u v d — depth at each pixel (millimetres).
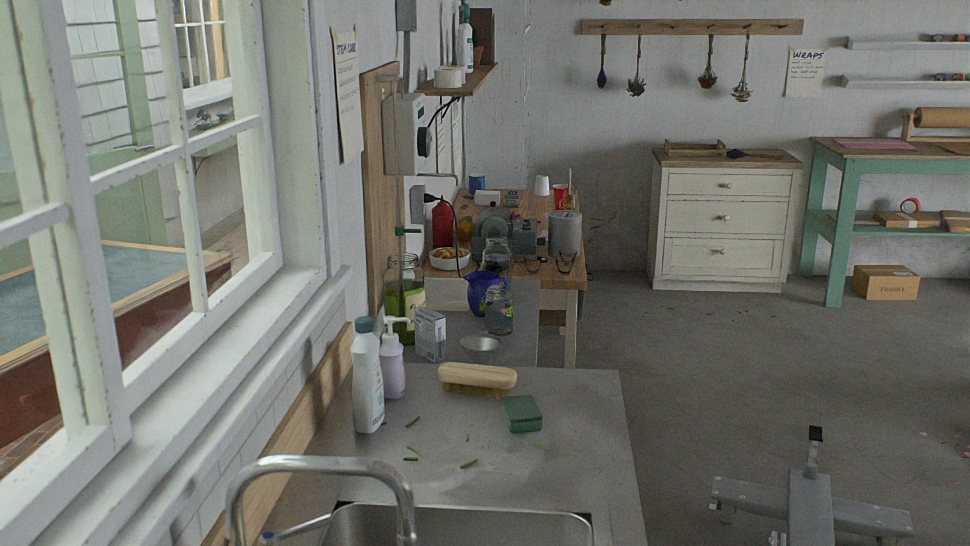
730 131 4996
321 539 1254
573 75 4971
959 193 4994
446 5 3473
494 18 3716
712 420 3440
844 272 4616
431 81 2990
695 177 4675
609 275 5247
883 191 5031
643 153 5087
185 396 1124
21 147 859
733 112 4958
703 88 4928
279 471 976
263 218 1598
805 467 2666
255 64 1502
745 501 2634
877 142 4670
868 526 2513
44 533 836
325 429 1580
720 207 4718
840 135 4945
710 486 2975
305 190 1616
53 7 832
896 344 4186
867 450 3207
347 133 1815
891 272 4818
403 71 2371
